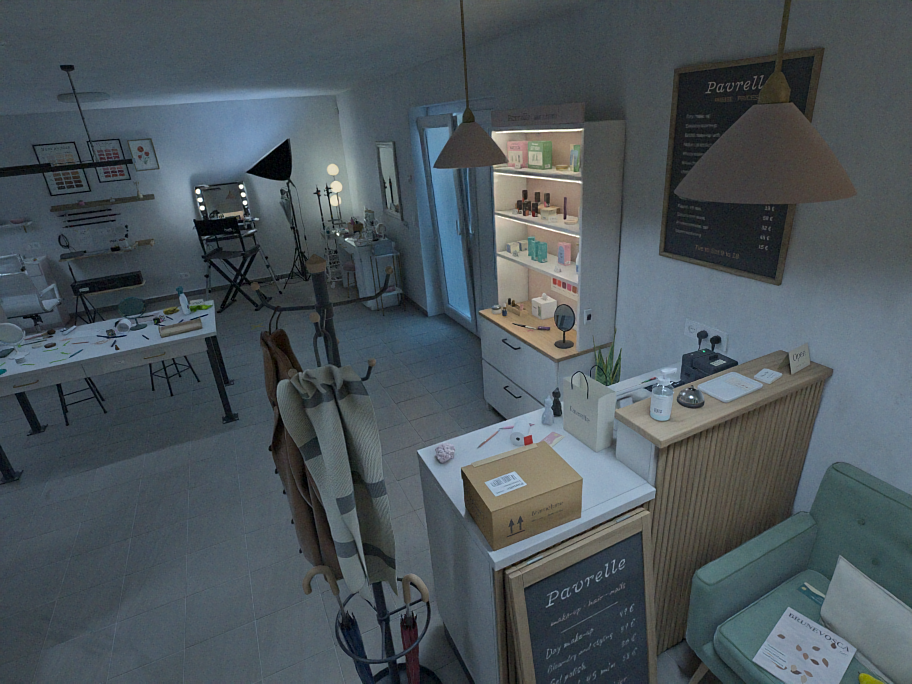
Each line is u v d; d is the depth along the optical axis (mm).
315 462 1187
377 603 1577
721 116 1955
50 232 6232
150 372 4418
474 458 1773
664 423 1557
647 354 2655
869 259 1615
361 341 5181
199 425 3880
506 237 3346
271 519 2871
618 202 2542
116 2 1734
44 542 2816
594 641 1545
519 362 3106
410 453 3359
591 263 2600
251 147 6886
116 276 6582
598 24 2423
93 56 2682
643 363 2699
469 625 1744
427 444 3439
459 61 3725
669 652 2001
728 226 2042
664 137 2233
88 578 2556
